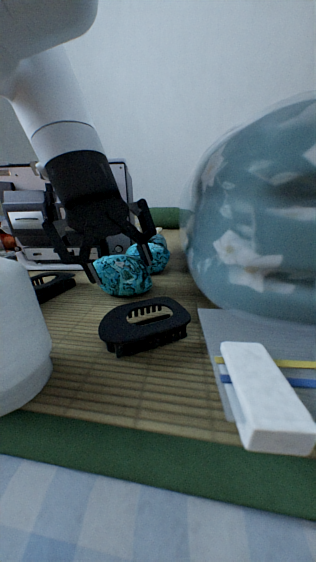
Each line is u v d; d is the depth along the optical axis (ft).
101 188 0.637
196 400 0.392
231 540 0.233
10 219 1.176
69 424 0.350
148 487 0.278
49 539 0.237
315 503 0.251
